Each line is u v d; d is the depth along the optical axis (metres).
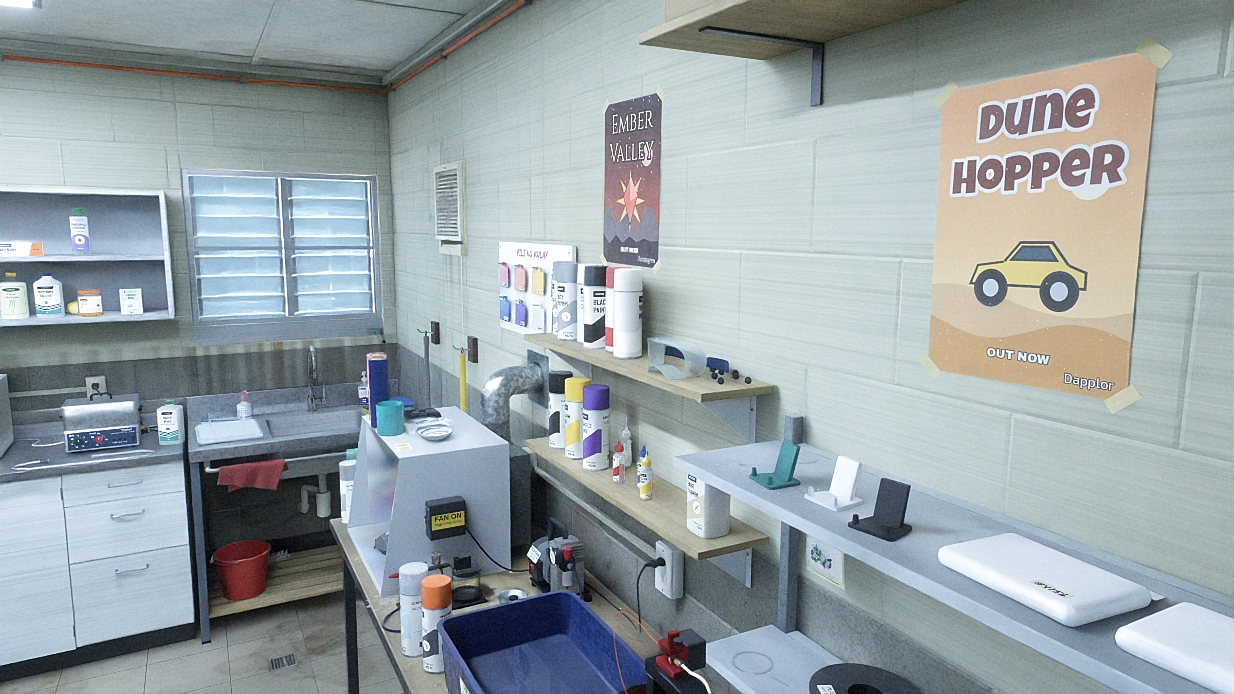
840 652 1.384
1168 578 0.885
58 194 3.509
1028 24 1.008
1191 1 0.850
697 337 1.712
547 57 2.314
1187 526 0.885
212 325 3.885
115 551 3.293
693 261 1.707
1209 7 0.837
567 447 2.017
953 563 0.889
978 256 1.089
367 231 4.254
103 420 3.356
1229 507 0.848
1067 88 0.968
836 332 1.340
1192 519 0.880
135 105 3.612
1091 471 0.973
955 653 1.169
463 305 3.200
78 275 3.581
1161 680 0.688
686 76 1.686
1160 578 0.885
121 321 3.694
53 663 3.301
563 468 1.967
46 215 3.499
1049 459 1.019
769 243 1.480
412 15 2.873
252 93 3.824
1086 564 0.865
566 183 2.254
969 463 1.125
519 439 2.726
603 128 2.033
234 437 3.565
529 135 2.474
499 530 2.255
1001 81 1.042
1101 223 0.941
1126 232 0.917
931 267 1.160
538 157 2.420
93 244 3.592
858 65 1.259
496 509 2.242
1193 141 0.856
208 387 3.901
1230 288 0.834
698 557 1.447
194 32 3.182
